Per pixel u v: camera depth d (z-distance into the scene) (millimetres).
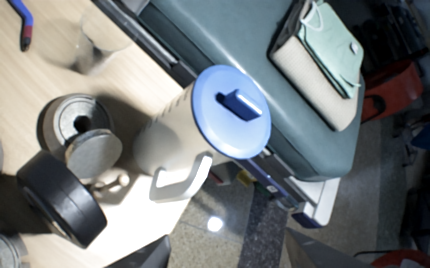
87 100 348
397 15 3025
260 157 908
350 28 3300
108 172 375
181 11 679
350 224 2169
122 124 405
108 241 348
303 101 861
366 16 3956
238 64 739
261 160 917
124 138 402
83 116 344
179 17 683
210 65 747
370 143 2735
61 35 376
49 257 295
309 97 838
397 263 1743
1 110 302
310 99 842
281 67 804
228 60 730
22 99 323
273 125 810
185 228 1340
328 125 913
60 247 308
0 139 294
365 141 2672
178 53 761
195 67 773
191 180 282
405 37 3046
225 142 281
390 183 2846
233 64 735
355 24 3477
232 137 288
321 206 994
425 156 4054
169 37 731
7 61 317
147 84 447
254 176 892
